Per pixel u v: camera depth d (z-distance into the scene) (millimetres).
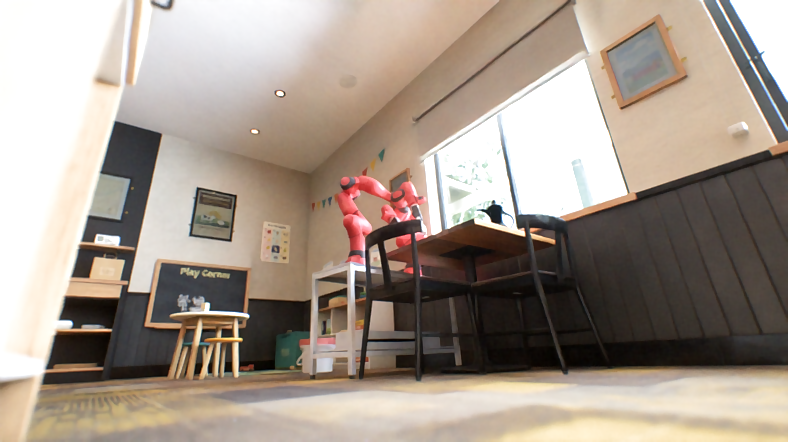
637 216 1998
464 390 1049
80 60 263
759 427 449
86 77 297
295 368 4086
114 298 3537
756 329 1552
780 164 1588
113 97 775
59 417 857
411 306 3361
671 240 1854
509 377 1477
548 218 1829
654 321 1847
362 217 2517
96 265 3713
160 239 4370
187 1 3065
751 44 1849
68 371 3200
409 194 2430
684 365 1711
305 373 2928
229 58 3657
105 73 754
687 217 1819
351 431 539
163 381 2633
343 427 573
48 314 605
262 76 3907
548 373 1610
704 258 1735
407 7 3206
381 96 4290
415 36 3502
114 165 4332
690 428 461
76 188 684
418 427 546
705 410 577
